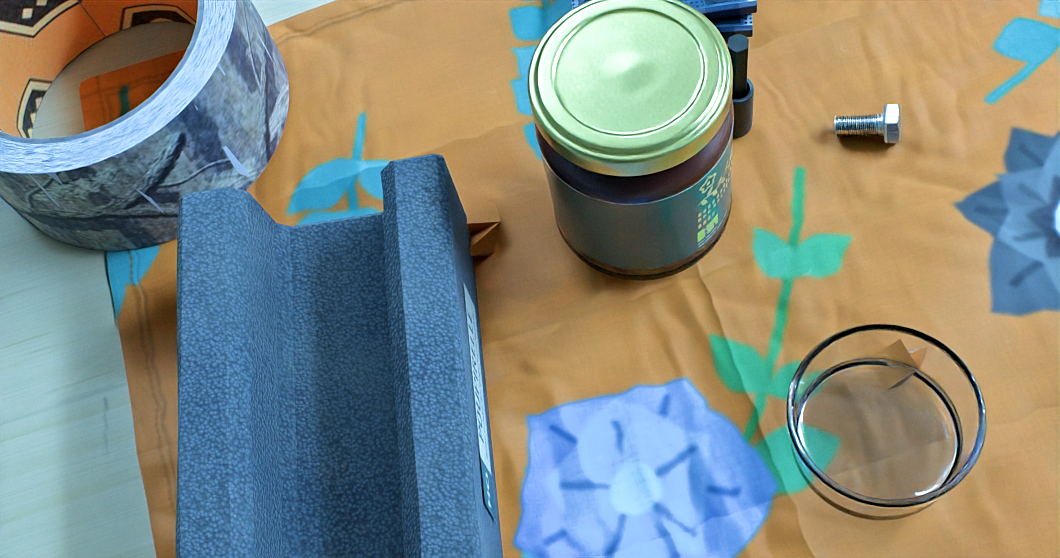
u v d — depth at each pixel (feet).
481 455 1.201
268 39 1.471
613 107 1.143
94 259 1.462
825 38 1.458
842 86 1.436
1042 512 1.216
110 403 1.384
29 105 1.538
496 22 1.530
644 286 1.360
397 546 1.217
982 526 1.217
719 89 1.138
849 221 1.363
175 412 1.366
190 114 1.319
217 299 1.236
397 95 1.503
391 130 1.483
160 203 1.388
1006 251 1.330
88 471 1.354
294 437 1.274
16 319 1.442
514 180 1.433
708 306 1.344
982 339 1.292
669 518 1.252
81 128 1.541
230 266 1.254
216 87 1.335
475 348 1.282
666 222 1.231
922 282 1.327
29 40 1.511
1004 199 1.354
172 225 1.429
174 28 1.588
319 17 1.565
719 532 1.240
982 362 1.283
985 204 1.354
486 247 1.390
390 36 1.540
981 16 1.452
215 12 1.354
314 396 1.292
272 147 1.477
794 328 1.323
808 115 1.425
